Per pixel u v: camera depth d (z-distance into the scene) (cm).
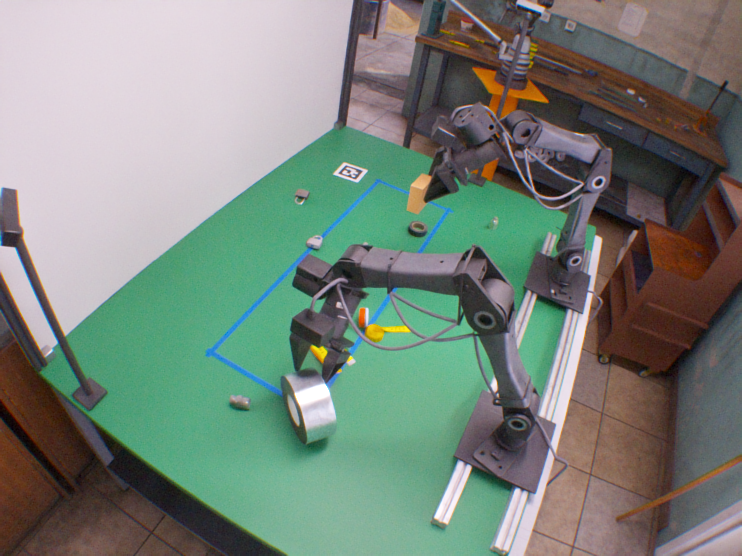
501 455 94.9
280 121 154.0
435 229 153.9
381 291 130.7
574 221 118.7
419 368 114.6
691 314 185.3
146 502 145.8
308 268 90.7
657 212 296.6
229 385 103.0
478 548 85.4
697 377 193.0
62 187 86.2
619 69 282.3
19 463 110.9
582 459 184.1
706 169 242.6
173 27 93.7
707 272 170.4
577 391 209.1
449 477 95.7
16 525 115.4
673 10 241.8
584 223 121.0
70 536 130.2
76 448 135.1
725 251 161.7
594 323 242.6
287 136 162.5
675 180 301.5
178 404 97.4
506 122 102.9
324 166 170.4
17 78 65.6
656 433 197.3
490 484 95.6
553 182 296.4
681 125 246.7
